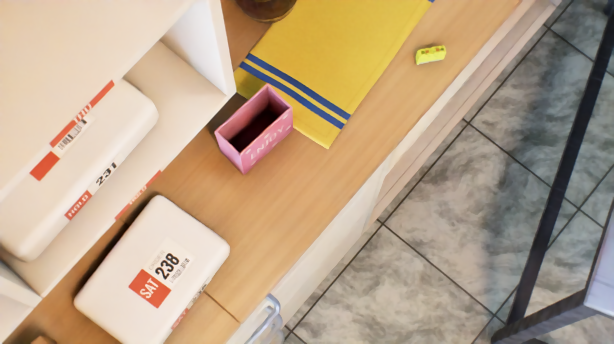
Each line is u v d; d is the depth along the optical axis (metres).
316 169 1.327
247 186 1.319
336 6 1.395
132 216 1.306
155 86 1.010
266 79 1.360
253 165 1.322
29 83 0.729
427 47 1.380
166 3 0.748
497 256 2.204
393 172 2.158
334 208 1.311
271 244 1.297
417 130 1.777
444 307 2.170
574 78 2.330
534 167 2.265
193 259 1.244
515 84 2.325
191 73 1.015
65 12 0.745
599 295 1.429
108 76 0.731
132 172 0.983
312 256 1.581
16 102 0.724
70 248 0.961
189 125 0.998
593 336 2.154
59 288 1.278
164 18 0.744
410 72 1.369
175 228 1.256
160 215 1.261
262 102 1.297
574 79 2.329
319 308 2.168
